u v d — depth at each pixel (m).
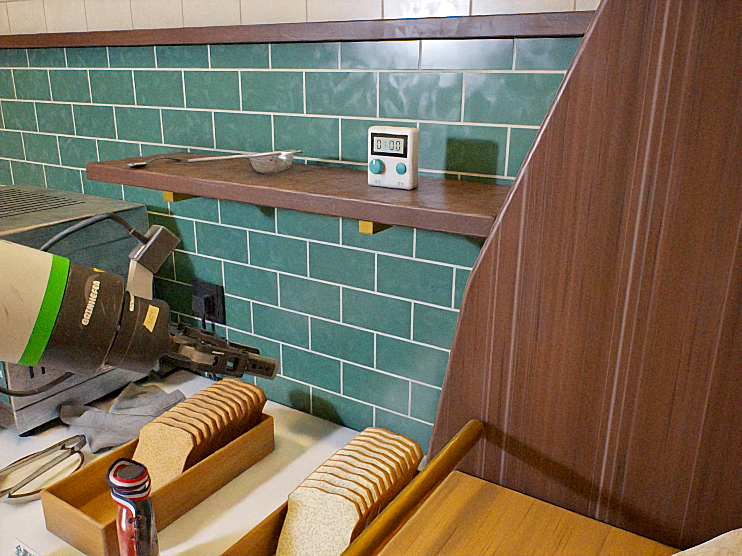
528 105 0.917
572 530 0.231
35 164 1.625
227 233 1.314
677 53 0.187
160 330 0.618
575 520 0.236
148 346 0.613
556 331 0.229
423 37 0.957
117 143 1.430
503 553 0.220
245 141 1.224
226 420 1.096
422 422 1.165
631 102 0.196
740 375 0.199
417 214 0.809
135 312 0.610
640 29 0.190
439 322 1.091
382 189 0.917
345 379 1.240
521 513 0.240
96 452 1.175
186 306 1.444
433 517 0.238
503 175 0.963
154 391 1.399
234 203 1.281
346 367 1.231
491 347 0.244
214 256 1.352
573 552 0.221
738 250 0.191
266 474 1.118
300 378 1.306
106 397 1.377
